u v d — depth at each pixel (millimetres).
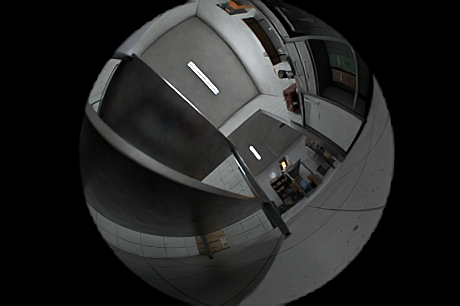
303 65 454
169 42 677
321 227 148
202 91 2051
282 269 76
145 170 78
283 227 349
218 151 857
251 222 1029
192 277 91
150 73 250
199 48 1192
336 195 248
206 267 215
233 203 239
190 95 1981
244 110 2584
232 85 2247
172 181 107
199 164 855
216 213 249
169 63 1145
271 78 1641
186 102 496
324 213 221
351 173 220
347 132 499
